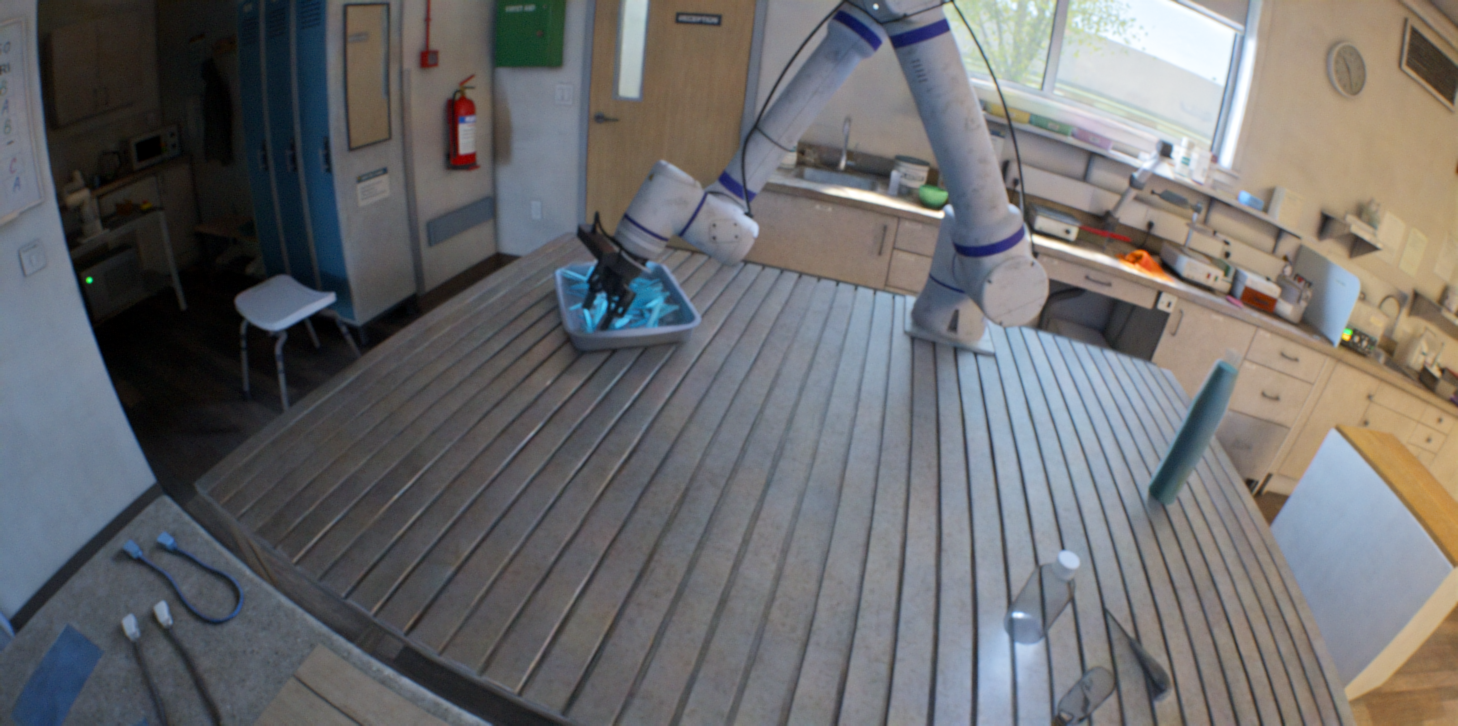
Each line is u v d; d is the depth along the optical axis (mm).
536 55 2618
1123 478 925
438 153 2654
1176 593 682
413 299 2850
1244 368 1938
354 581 579
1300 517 1437
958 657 600
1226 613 638
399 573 606
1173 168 2024
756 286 1475
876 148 2594
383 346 1041
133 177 2417
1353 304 1611
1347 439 1267
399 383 946
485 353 1063
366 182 2242
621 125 2849
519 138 3036
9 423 734
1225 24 1776
